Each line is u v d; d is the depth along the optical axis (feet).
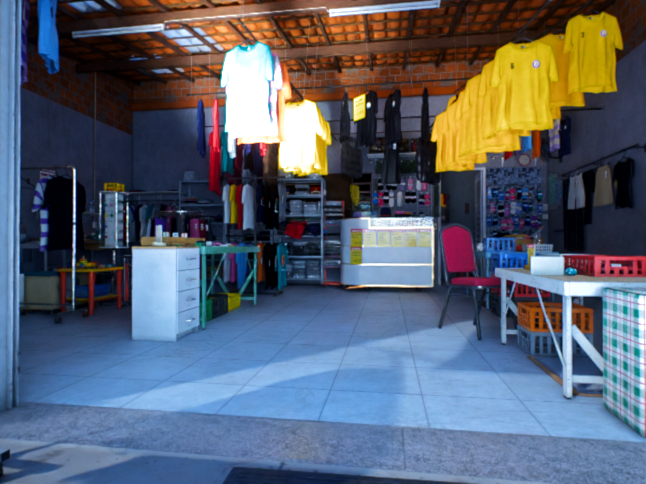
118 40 19.329
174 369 7.798
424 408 5.935
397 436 5.030
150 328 10.178
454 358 8.578
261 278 19.692
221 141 19.449
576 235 19.890
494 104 11.526
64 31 16.896
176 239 11.960
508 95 10.676
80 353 8.951
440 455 4.574
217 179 20.228
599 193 17.290
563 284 6.161
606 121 17.398
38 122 20.191
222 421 5.456
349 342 9.994
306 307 15.680
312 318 13.301
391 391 6.628
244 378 7.272
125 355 8.791
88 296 14.306
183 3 15.996
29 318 13.256
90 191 23.726
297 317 13.484
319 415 5.687
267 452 4.637
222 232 26.508
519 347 9.515
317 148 15.195
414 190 24.798
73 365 8.053
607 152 17.319
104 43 20.139
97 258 24.297
